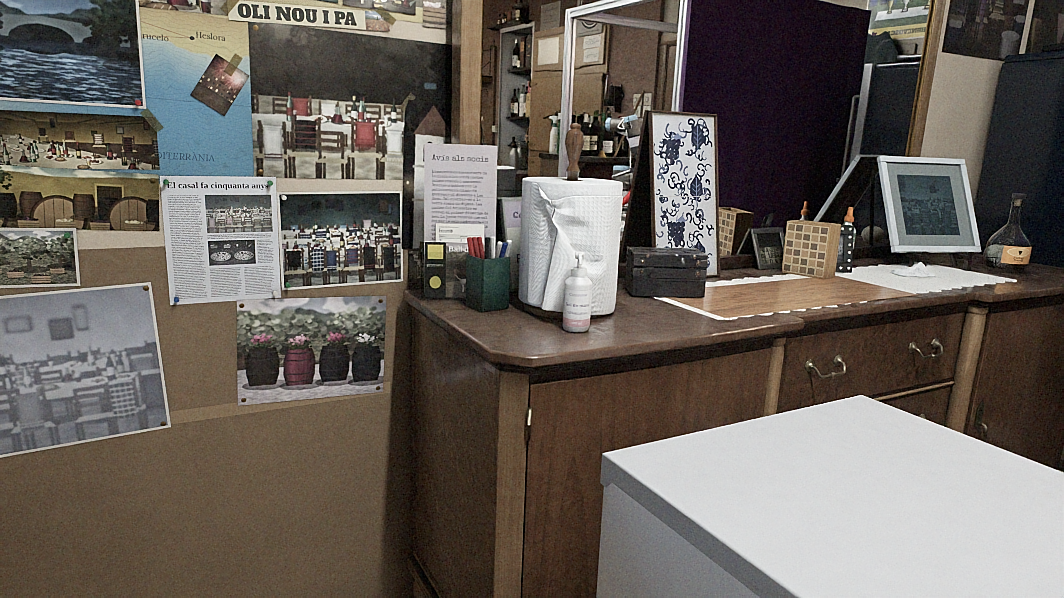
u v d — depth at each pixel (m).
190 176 1.277
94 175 1.206
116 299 1.266
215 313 1.353
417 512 1.603
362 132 1.407
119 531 1.360
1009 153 2.322
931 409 1.778
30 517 1.280
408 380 1.583
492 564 1.225
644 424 1.253
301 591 1.574
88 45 1.160
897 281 1.802
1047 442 2.043
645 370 1.225
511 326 1.247
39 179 1.170
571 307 1.211
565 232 1.258
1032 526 0.800
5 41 1.108
